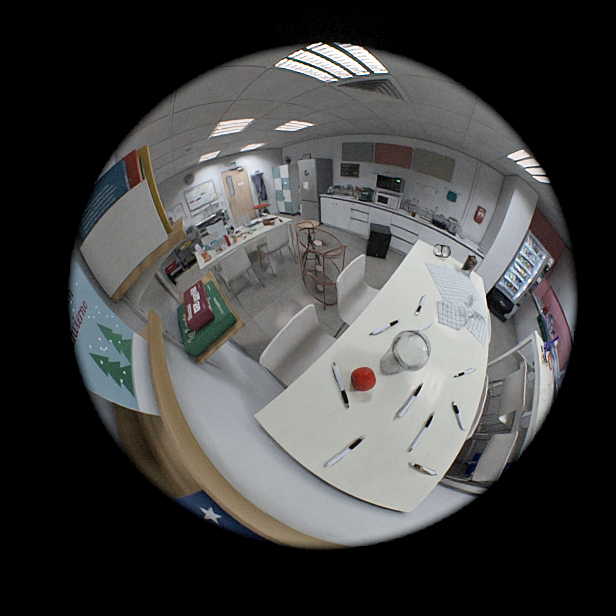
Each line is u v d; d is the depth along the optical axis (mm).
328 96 458
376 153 1898
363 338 434
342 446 227
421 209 2090
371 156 2013
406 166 1747
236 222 2471
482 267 1457
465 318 417
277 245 1997
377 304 519
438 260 729
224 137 978
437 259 736
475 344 357
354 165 2416
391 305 513
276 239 1912
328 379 355
